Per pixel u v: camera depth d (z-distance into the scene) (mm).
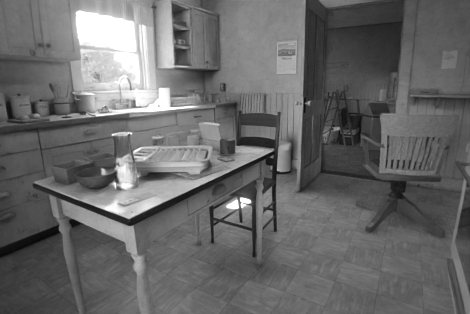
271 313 1377
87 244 2018
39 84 2398
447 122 1850
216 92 4303
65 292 1520
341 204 2674
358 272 1674
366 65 6440
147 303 930
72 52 2318
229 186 1320
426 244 1948
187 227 2273
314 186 3179
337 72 6811
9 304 1415
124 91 3134
